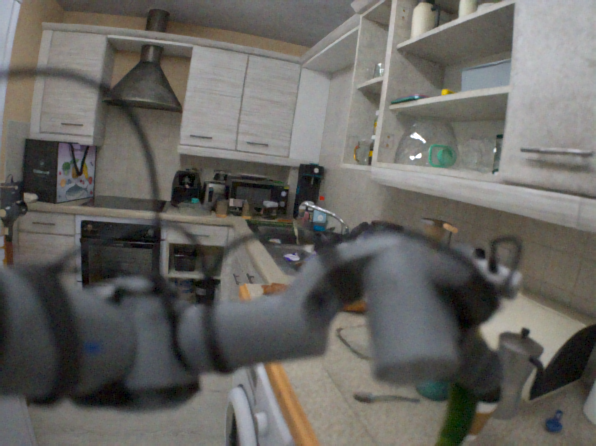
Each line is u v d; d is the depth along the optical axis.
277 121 2.408
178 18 2.224
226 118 2.290
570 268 0.751
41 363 0.167
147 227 0.218
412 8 1.151
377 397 0.589
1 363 0.138
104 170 2.361
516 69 0.630
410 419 0.538
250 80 2.284
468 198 0.778
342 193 2.136
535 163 0.591
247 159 2.398
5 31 0.697
